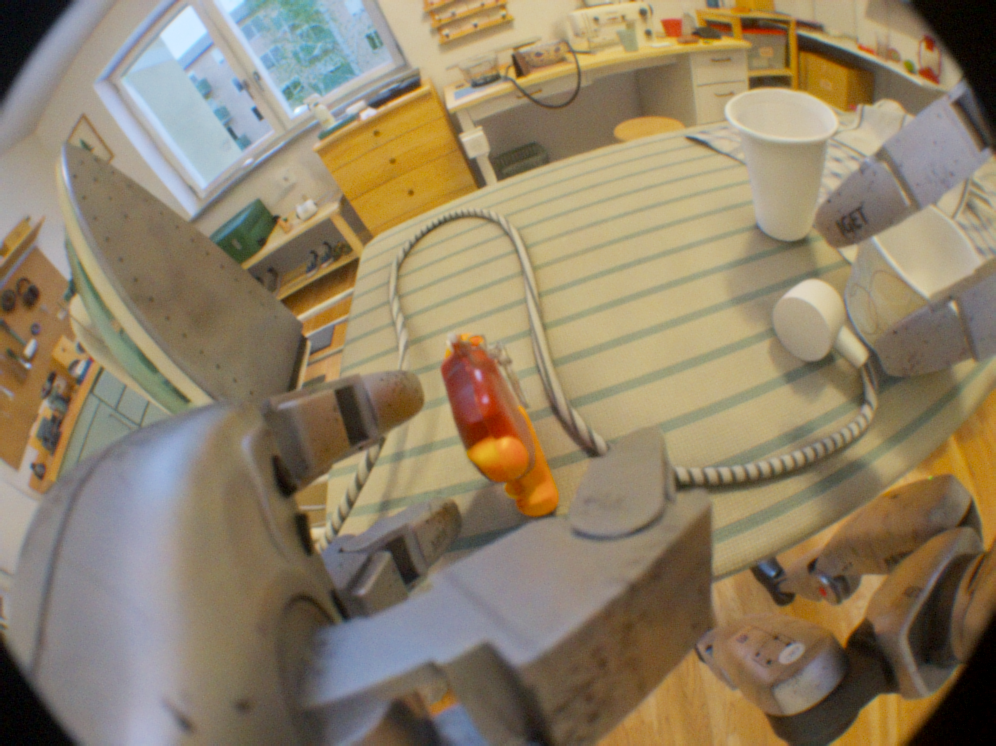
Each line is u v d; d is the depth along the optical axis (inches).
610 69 46.88
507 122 70.77
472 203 13.44
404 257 12.72
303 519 2.35
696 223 8.89
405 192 65.50
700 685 23.16
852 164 7.94
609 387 7.21
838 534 13.30
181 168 64.72
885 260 3.88
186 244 7.21
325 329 12.83
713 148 10.76
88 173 4.01
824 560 14.93
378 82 64.20
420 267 12.03
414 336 10.12
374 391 4.93
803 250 7.11
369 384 4.91
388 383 5.17
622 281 8.63
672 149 11.45
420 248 12.78
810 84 45.72
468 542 6.42
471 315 9.78
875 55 23.74
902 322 3.14
